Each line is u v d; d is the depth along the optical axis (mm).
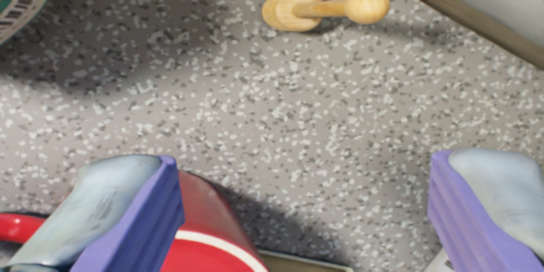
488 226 76
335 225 326
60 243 75
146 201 87
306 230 324
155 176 94
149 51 286
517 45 351
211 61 292
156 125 295
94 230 78
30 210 295
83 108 287
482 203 82
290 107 305
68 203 87
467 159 92
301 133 310
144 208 86
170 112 295
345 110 311
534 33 304
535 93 327
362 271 336
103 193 87
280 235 322
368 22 191
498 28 336
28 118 284
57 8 274
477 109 324
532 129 332
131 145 295
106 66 284
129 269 77
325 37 299
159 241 90
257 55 295
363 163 320
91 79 284
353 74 307
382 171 323
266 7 283
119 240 77
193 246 211
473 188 86
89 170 95
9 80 278
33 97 282
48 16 274
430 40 309
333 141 314
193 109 296
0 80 278
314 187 318
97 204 84
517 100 327
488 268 72
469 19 344
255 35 293
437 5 347
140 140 296
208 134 301
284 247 324
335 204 323
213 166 305
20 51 276
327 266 328
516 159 93
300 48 298
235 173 308
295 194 317
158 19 283
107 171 94
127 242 79
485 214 79
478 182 87
